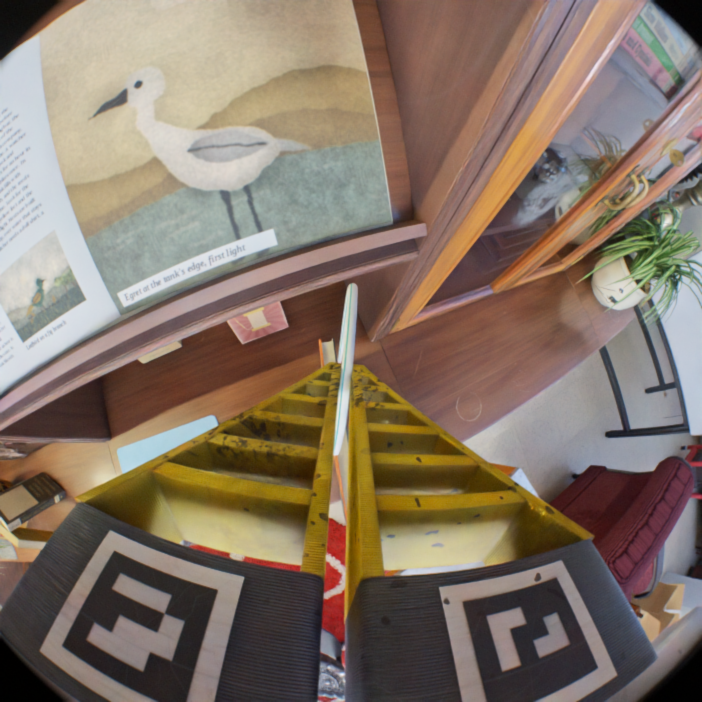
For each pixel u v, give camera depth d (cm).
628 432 125.6
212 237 18.6
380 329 50.3
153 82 10.3
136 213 15.1
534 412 145.4
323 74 14.4
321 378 8.5
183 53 9.9
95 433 40.5
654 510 55.3
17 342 13.8
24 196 9.3
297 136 16.7
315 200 20.0
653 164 19.2
